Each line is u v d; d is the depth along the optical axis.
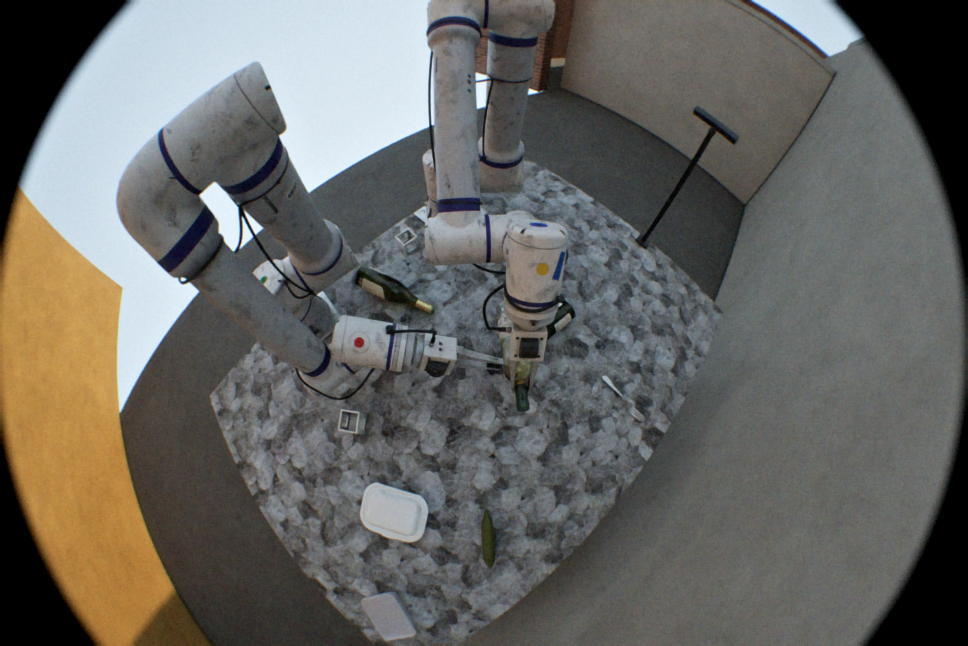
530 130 2.831
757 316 1.097
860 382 0.252
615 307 0.957
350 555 0.643
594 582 0.771
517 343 0.534
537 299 0.452
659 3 1.228
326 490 0.716
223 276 0.291
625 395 0.841
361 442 0.778
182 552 1.023
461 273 0.995
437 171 0.472
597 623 0.552
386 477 0.743
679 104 2.391
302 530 0.657
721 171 2.632
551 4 0.275
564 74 3.295
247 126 0.178
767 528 0.345
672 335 0.922
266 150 0.240
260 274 0.653
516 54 0.415
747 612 0.206
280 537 0.637
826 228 0.611
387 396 0.832
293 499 0.694
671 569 0.539
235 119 0.159
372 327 0.539
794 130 1.219
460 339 0.903
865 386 0.228
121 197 0.098
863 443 0.174
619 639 0.428
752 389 0.817
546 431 0.802
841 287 0.441
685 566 0.503
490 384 0.852
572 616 0.665
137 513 0.959
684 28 1.343
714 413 0.997
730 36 0.963
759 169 2.077
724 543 0.446
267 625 0.947
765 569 0.258
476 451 0.780
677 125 2.680
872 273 0.256
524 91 0.536
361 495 0.719
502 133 0.677
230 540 1.198
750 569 0.299
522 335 0.522
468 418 0.814
